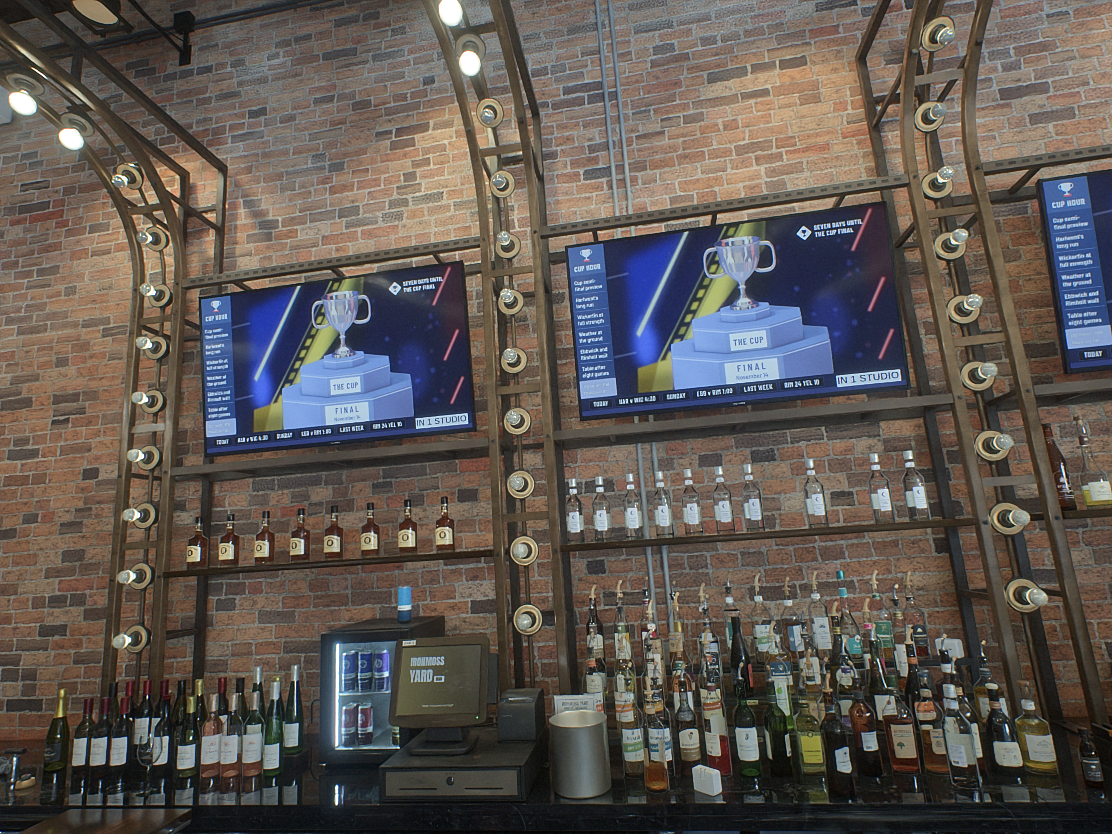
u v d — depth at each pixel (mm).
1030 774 1872
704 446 2805
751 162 3028
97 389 3412
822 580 2617
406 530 2682
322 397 2795
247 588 3042
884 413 2641
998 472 2535
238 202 3494
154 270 3501
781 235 2524
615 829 1847
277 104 3580
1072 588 2175
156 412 2992
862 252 2470
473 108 3353
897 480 2643
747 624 2633
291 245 3380
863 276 2463
